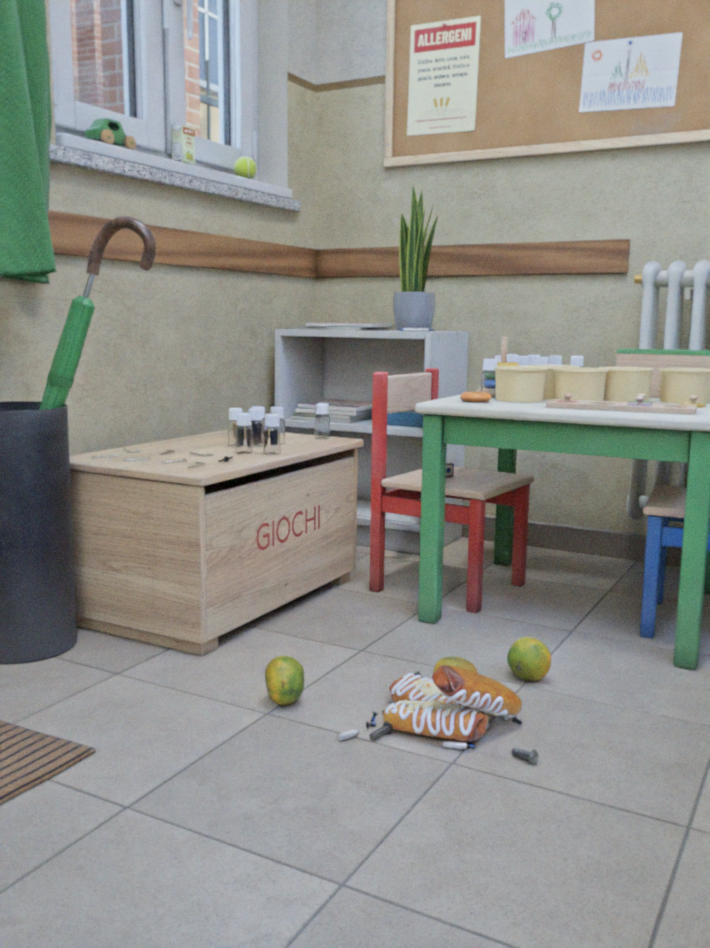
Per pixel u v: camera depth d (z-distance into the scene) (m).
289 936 0.956
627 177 2.351
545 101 2.414
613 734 1.430
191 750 1.359
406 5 2.564
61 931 0.960
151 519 1.730
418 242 2.473
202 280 2.361
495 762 1.334
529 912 0.999
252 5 2.595
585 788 1.264
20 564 1.656
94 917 0.983
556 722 1.470
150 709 1.499
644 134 2.305
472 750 1.370
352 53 2.679
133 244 2.105
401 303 2.494
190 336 2.339
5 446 1.614
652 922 0.987
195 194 2.305
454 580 2.263
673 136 2.266
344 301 2.810
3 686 1.586
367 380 2.767
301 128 2.706
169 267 2.243
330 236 2.802
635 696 1.577
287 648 1.782
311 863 1.083
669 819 1.190
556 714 1.500
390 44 2.596
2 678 1.621
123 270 2.104
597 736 1.423
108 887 1.034
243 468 1.759
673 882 1.058
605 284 2.416
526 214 2.493
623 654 1.775
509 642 1.832
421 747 1.378
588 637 1.867
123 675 1.644
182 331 2.309
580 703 1.544
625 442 1.704
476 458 2.669
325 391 2.846
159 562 1.736
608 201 2.383
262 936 0.955
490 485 2.039
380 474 2.101
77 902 1.007
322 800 1.223
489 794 1.244
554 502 2.571
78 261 1.980
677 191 2.297
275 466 1.857
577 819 1.186
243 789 1.250
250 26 2.560
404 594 2.142
